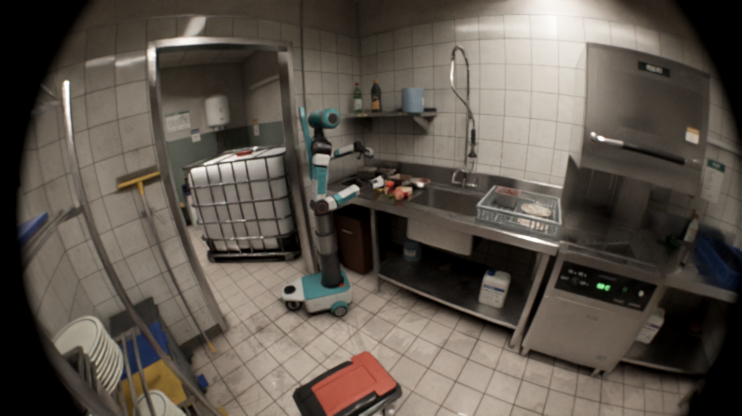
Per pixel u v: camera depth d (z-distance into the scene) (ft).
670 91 1.592
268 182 7.435
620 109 2.228
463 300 5.545
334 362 4.801
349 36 6.650
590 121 2.582
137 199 3.332
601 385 3.222
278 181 7.602
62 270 1.761
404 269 6.858
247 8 3.996
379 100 6.608
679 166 1.815
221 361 4.465
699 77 1.138
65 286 1.710
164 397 1.512
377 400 2.693
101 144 2.497
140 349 2.453
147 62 2.782
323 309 6.061
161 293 3.930
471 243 5.034
